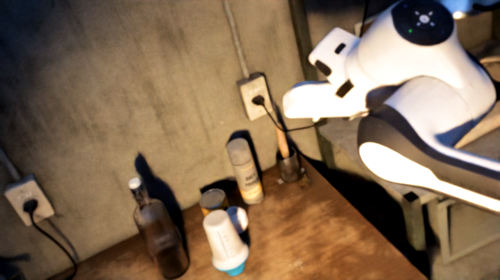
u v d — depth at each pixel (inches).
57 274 57.88
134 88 51.79
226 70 54.82
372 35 24.43
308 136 63.17
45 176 52.43
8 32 45.32
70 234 56.52
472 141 52.11
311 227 52.73
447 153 21.71
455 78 23.40
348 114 32.60
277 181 60.21
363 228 50.76
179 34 51.07
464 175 21.02
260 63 56.02
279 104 59.40
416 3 23.36
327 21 56.91
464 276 58.17
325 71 28.98
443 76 23.60
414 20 22.95
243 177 55.73
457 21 63.92
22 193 50.52
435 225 59.33
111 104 51.63
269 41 55.25
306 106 30.54
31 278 57.14
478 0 46.95
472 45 66.61
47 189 53.14
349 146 56.76
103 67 49.67
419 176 22.71
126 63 50.34
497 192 20.38
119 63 50.08
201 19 51.26
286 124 61.07
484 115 24.51
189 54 52.40
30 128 49.69
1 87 47.09
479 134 52.02
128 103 52.26
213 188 61.16
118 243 59.17
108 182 55.43
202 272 51.89
